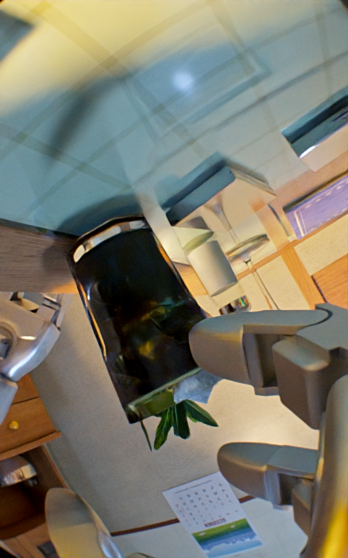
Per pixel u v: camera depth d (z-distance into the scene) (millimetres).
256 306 1614
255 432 1590
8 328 385
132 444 1769
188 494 1667
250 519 1571
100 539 81
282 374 114
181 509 1674
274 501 145
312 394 99
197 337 149
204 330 147
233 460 156
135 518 1754
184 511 1669
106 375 1823
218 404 1647
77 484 1868
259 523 1556
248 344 132
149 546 1725
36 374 1961
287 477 145
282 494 144
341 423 64
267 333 126
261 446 156
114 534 1792
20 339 382
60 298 400
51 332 395
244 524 1574
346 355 94
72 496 103
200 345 148
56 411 1914
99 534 82
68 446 1887
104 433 1819
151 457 1736
